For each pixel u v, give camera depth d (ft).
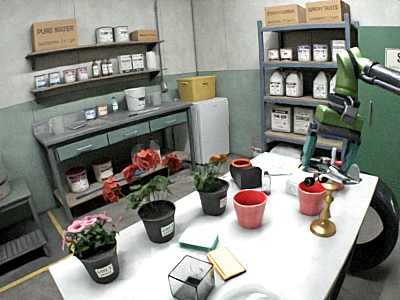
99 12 8.237
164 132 11.475
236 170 3.424
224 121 11.440
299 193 2.644
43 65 7.256
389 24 5.984
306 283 1.772
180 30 11.197
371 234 5.693
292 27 6.900
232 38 10.393
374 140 6.314
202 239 2.338
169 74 11.284
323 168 1.601
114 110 9.163
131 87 10.015
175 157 2.435
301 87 7.832
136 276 2.016
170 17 10.626
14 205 5.695
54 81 7.179
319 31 7.737
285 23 7.316
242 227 2.595
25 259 5.651
